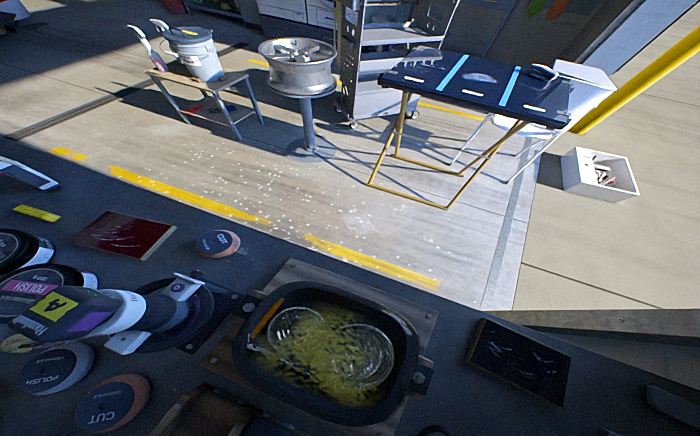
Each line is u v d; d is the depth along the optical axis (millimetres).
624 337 521
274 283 390
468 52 2823
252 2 2822
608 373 363
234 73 1600
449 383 341
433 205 1629
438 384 339
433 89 905
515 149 2083
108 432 288
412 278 1337
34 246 376
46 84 2136
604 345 568
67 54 2460
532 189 1813
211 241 415
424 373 287
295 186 1661
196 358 336
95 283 376
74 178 500
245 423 268
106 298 199
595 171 1830
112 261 406
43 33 2684
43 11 3021
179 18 3203
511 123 1540
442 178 1811
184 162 1716
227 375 316
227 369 319
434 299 408
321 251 1392
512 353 357
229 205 1530
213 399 303
